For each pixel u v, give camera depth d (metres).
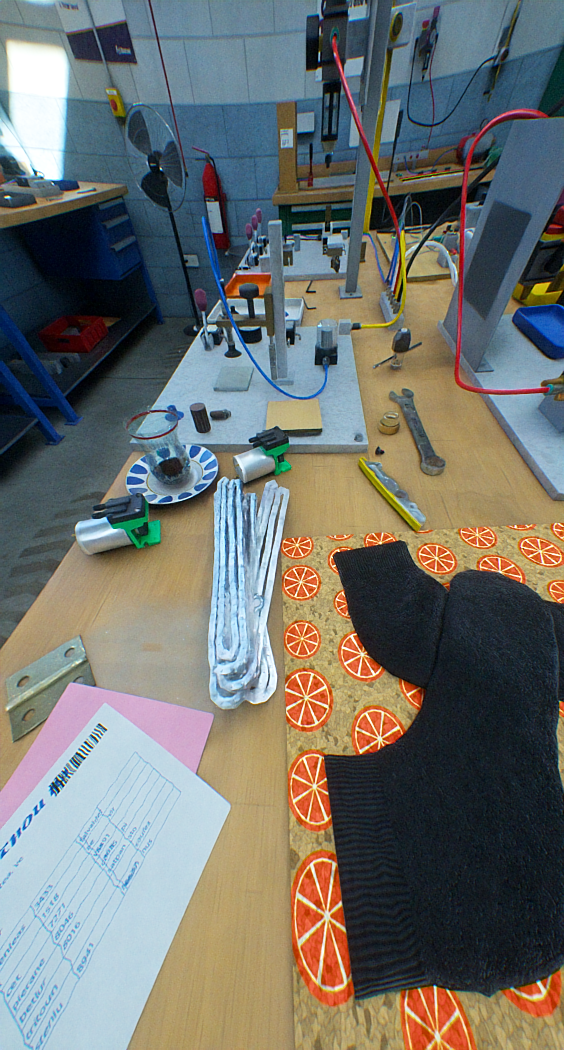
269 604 0.274
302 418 0.451
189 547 0.341
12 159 2.522
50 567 1.402
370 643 0.255
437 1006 0.166
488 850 0.184
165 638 0.277
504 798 0.198
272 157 2.657
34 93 2.610
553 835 0.190
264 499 0.352
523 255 0.446
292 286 0.967
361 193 0.758
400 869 0.180
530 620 0.256
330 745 0.221
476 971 0.165
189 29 2.364
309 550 0.328
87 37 2.433
